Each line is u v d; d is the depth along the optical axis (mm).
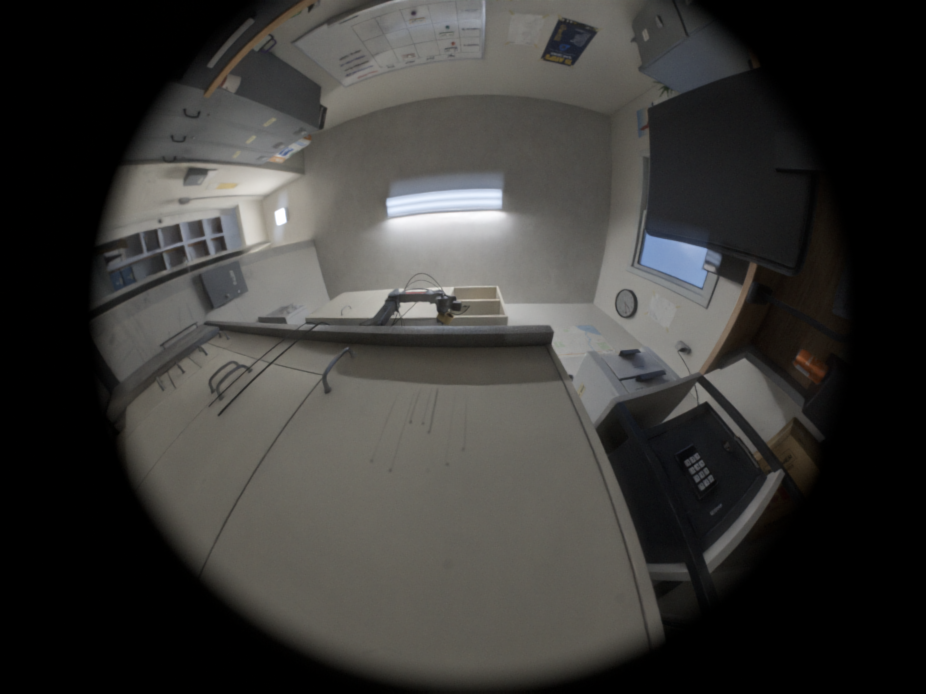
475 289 1693
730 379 413
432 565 85
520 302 2108
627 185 1179
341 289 2071
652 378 425
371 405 295
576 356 1215
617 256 1549
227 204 880
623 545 70
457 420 277
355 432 238
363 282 2025
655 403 370
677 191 232
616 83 554
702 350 645
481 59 603
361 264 1918
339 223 1676
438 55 547
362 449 213
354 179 1453
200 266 615
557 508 139
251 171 725
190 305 412
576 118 1097
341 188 1486
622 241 1437
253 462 125
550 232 1720
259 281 1066
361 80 625
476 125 1232
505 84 892
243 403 216
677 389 347
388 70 607
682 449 204
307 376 340
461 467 204
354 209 1613
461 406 304
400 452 219
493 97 1067
